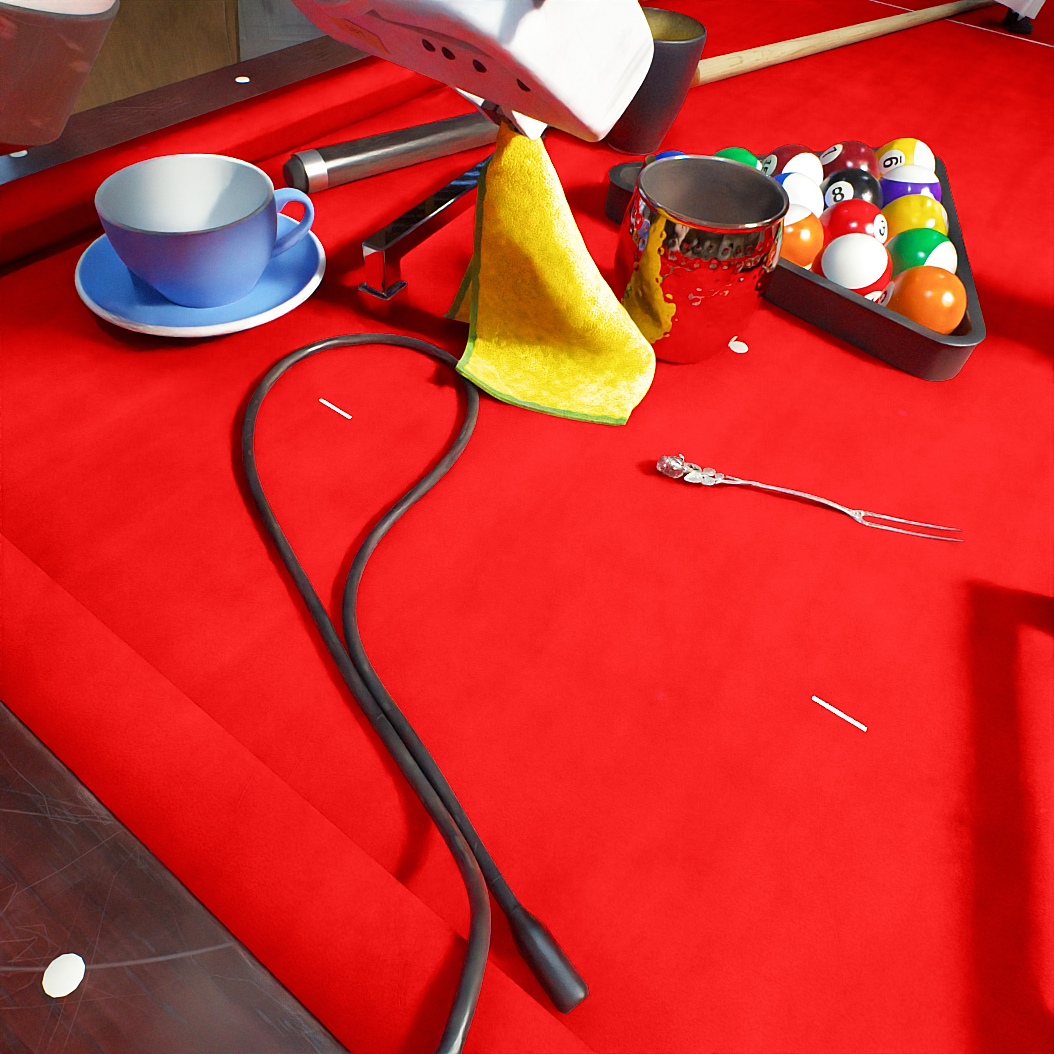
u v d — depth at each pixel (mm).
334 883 236
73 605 297
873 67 865
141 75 1588
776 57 832
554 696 326
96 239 489
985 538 402
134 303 469
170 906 230
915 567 386
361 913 231
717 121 738
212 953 222
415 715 316
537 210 394
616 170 588
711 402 461
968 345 466
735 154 574
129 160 531
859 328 499
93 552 359
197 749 261
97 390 432
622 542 384
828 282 501
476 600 356
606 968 260
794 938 270
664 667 339
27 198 489
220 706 313
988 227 631
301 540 372
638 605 360
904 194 574
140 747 260
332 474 402
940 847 294
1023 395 485
